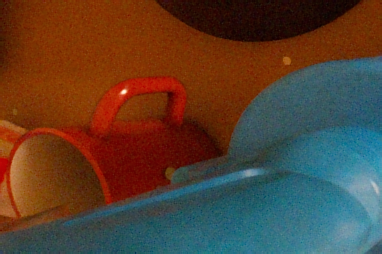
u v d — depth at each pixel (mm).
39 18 426
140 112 364
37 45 426
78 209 314
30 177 302
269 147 147
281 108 172
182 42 348
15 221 138
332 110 163
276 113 173
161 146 295
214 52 335
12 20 446
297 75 171
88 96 391
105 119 270
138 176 268
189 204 102
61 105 406
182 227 89
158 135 303
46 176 311
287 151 138
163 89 294
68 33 406
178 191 114
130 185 261
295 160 133
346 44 290
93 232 85
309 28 298
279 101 173
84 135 272
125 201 110
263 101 176
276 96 174
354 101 160
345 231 104
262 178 122
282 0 280
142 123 312
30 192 300
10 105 441
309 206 106
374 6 283
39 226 93
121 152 272
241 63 324
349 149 136
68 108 402
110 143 274
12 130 417
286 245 92
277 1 280
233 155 181
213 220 93
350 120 160
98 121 271
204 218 93
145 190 268
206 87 336
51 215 155
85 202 322
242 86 323
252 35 309
